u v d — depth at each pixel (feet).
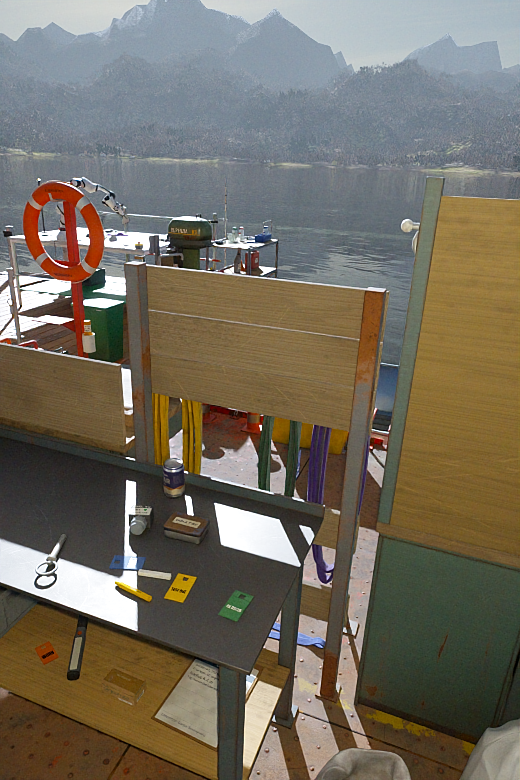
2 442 6.582
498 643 5.487
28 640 6.173
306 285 5.040
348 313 4.990
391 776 4.960
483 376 4.571
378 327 4.766
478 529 5.078
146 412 6.077
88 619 6.484
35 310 22.550
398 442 5.045
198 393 5.902
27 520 5.198
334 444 12.067
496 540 5.052
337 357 5.179
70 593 4.350
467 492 4.988
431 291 4.481
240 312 5.380
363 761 4.957
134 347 5.787
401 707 6.253
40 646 6.093
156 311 5.771
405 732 6.222
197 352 5.723
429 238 4.332
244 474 11.248
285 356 5.372
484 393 4.618
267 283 5.171
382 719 6.359
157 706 5.485
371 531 9.640
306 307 5.115
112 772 5.696
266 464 6.235
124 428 6.290
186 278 5.462
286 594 4.427
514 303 4.288
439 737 6.182
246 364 5.562
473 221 4.188
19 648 6.068
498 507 4.931
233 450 12.170
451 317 4.497
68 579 4.493
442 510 5.142
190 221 17.539
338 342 5.123
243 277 5.237
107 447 6.441
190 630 4.051
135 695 5.456
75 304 14.019
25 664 5.881
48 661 5.916
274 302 5.213
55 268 13.435
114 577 4.534
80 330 14.259
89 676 5.774
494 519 4.986
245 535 5.108
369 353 4.878
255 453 12.069
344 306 4.980
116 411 6.193
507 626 5.382
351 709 6.462
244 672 3.757
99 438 6.437
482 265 4.274
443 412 4.804
